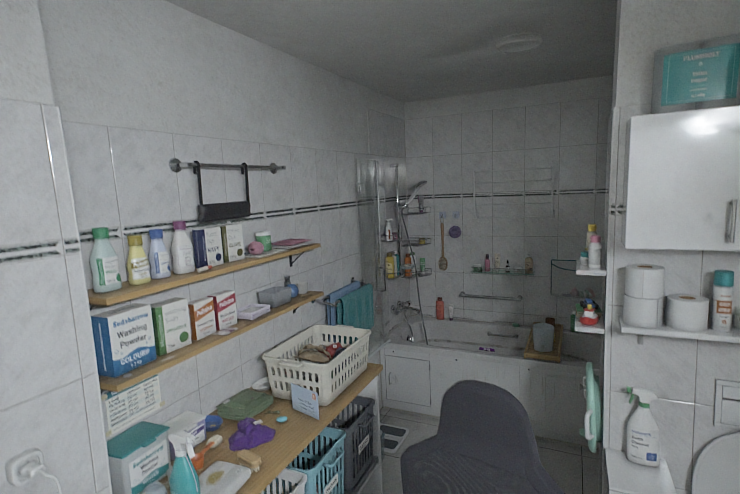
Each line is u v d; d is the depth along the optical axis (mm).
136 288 1391
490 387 1064
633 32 1488
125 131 1515
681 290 1532
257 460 1481
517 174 3579
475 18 1960
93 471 1223
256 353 2152
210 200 1863
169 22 1679
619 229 1580
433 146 3830
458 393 1101
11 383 1043
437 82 3163
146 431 1469
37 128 1078
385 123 3525
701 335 1409
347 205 2970
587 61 2805
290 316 2401
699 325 1425
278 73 2278
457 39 2233
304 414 1837
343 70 2722
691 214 1348
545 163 3482
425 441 1196
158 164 1633
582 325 1706
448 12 1875
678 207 1359
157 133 1627
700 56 1317
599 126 3295
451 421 1142
